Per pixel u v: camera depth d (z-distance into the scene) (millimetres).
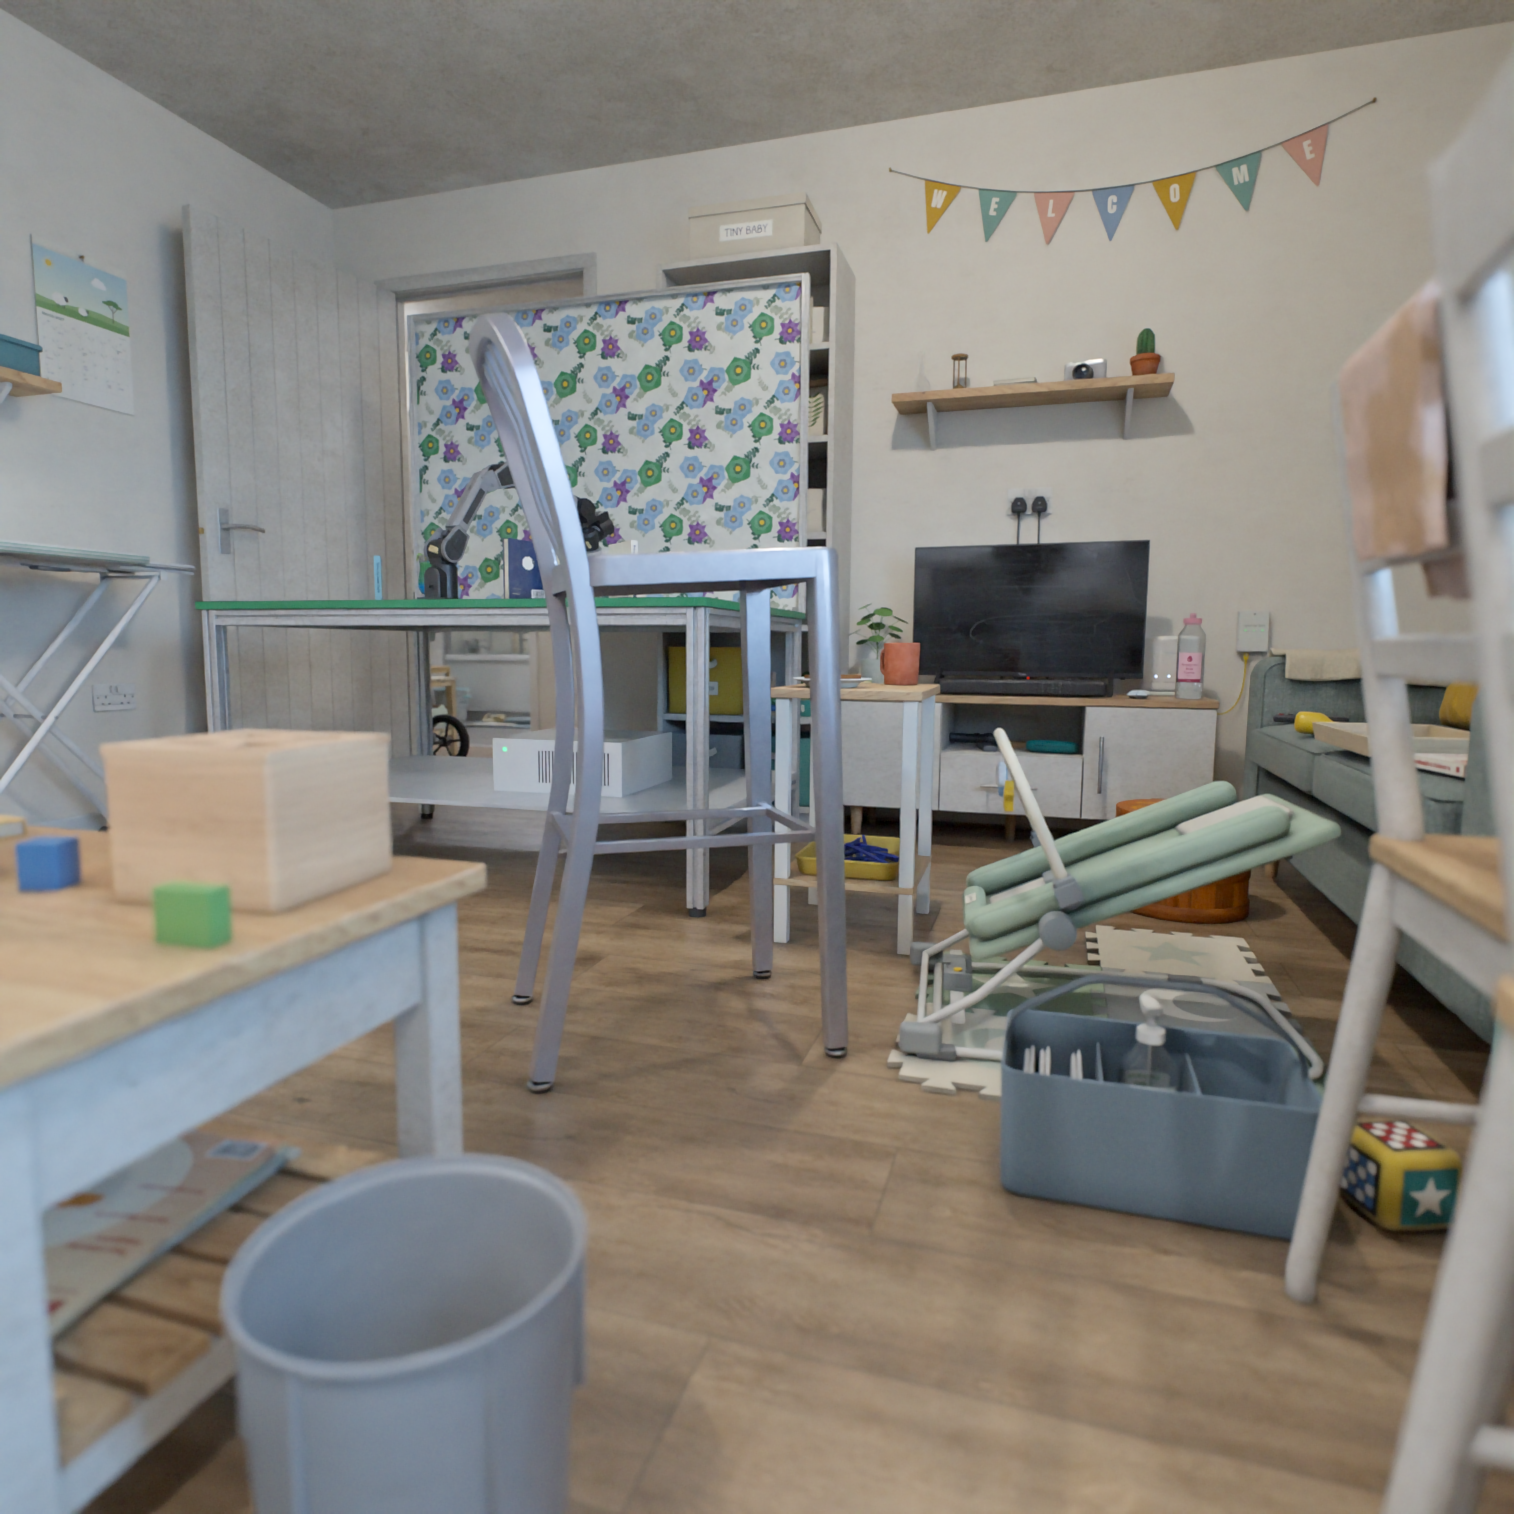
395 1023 869
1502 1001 483
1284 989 1778
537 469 1282
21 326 2797
